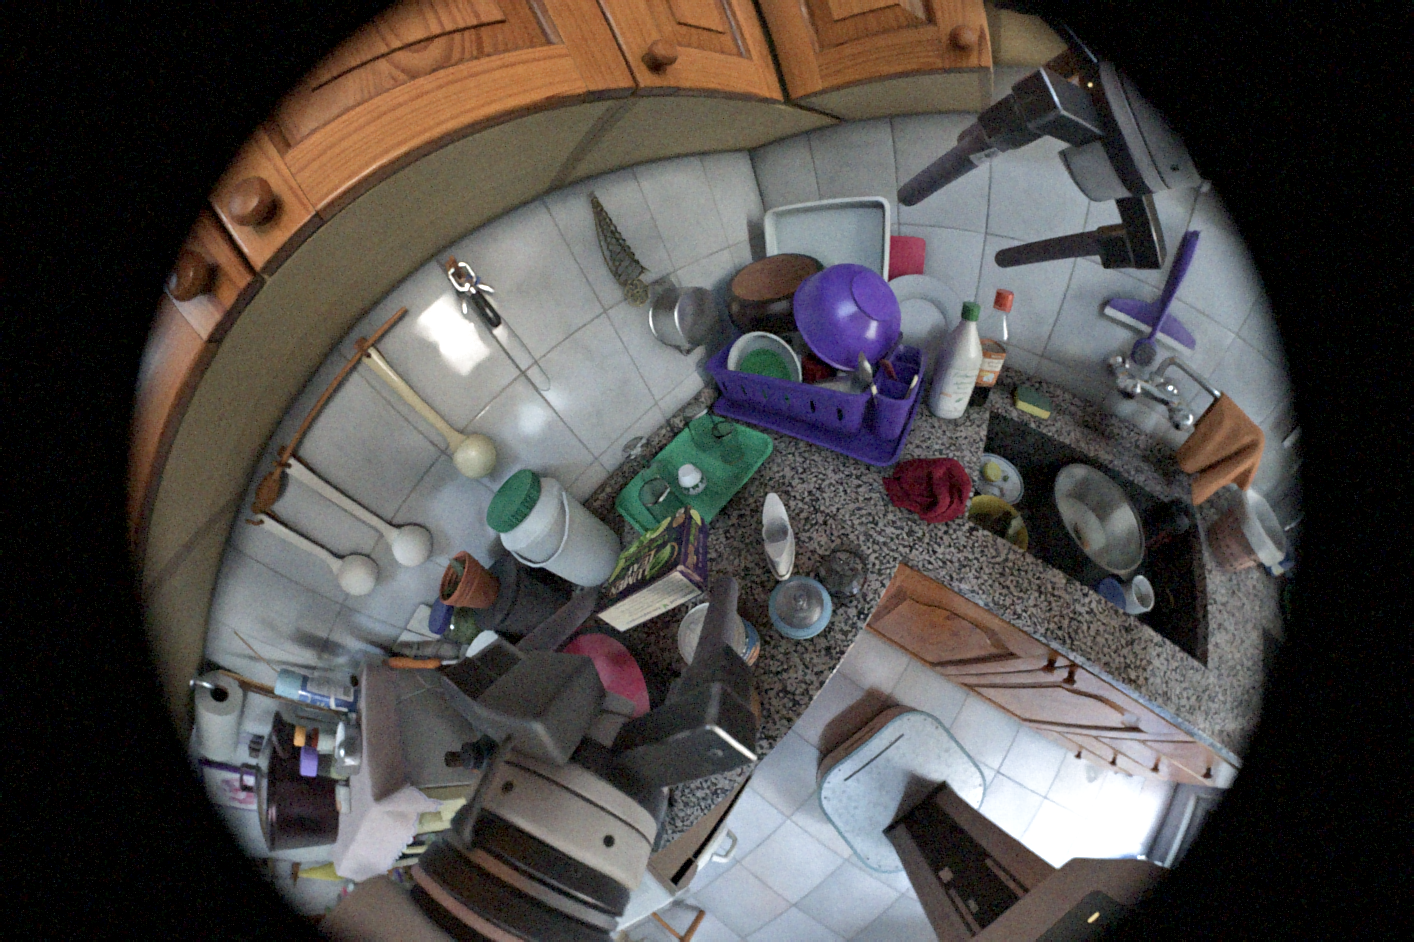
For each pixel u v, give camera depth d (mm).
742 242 581
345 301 115
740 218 535
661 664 414
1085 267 167
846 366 475
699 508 568
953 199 275
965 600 374
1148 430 199
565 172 225
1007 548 321
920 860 253
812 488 516
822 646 359
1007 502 483
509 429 429
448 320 274
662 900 189
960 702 728
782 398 563
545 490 407
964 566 340
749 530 509
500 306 323
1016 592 282
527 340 383
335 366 167
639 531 564
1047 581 263
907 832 372
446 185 102
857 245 445
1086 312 218
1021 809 340
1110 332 194
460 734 326
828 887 446
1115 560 255
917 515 415
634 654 317
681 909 475
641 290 476
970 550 348
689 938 311
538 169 178
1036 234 205
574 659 83
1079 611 212
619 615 180
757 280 513
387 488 290
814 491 511
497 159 115
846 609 378
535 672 75
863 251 446
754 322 519
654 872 233
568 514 418
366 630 289
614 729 78
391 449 279
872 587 381
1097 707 187
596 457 597
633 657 313
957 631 465
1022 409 430
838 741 829
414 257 170
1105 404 279
